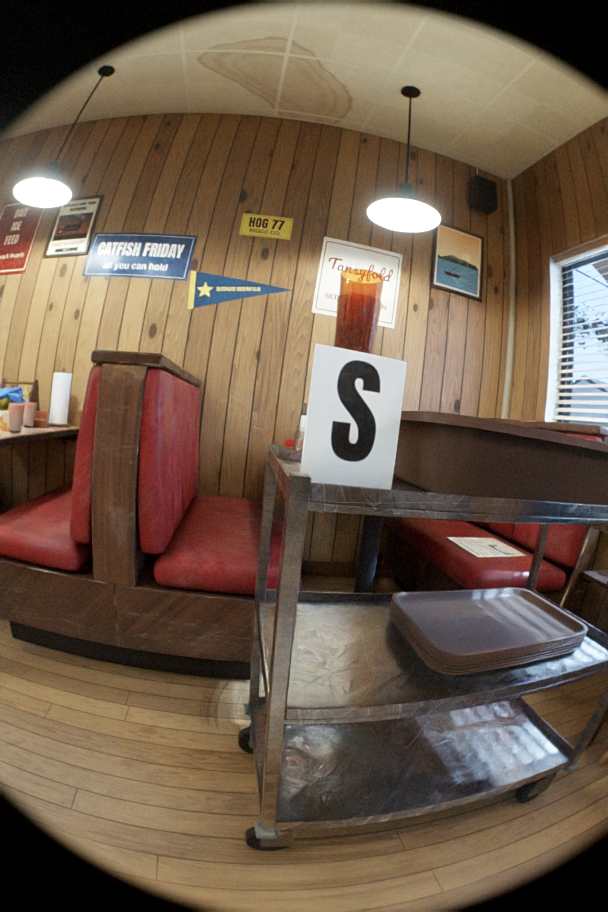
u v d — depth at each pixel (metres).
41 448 2.132
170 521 1.360
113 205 2.022
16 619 1.137
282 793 0.674
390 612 0.912
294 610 0.515
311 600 0.996
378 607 0.995
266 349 2.338
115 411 1.149
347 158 2.264
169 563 1.251
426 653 0.717
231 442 2.363
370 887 0.512
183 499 1.694
